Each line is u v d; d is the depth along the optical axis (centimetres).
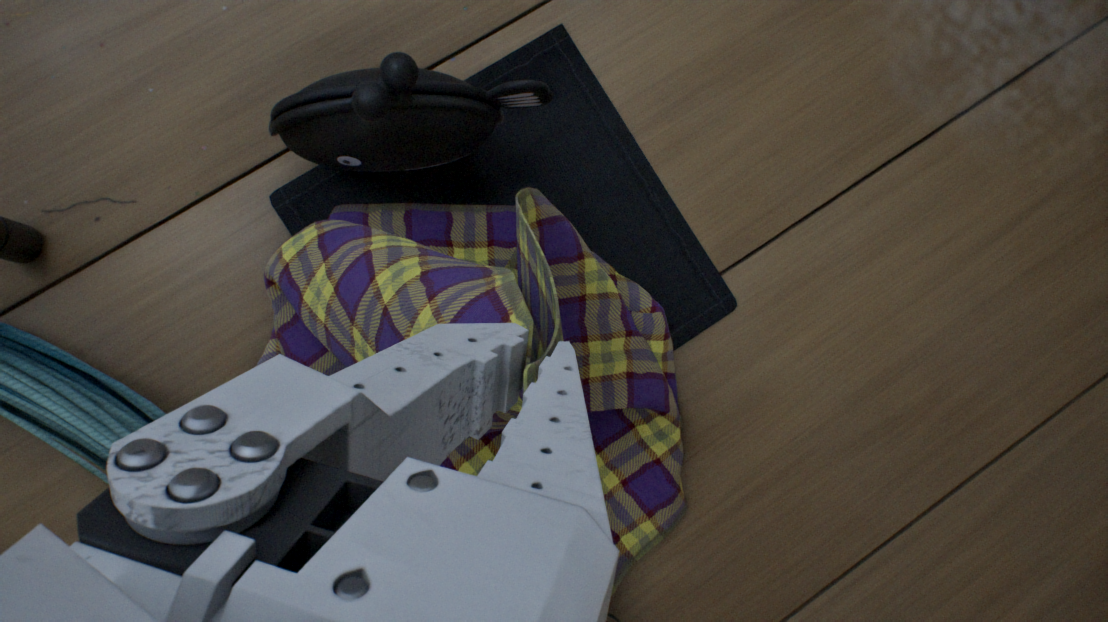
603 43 39.3
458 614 9.8
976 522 40.8
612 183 38.9
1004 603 40.8
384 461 14.3
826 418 39.9
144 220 35.7
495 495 11.7
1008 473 41.2
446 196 37.7
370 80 31.5
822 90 40.9
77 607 8.4
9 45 35.3
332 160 33.5
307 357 34.6
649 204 39.1
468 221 37.6
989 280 41.7
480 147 38.0
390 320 25.9
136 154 35.8
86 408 31.7
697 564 38.5
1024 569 41.0
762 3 40.7
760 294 39.8
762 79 40.4
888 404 40.5
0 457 34.3
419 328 24.1
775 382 39.6
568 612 10.3
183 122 36.2
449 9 38.3
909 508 40.3
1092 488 41.9
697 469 38.8
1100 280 42.6
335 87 30.7
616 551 11.7
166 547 10.7
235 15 36.8
